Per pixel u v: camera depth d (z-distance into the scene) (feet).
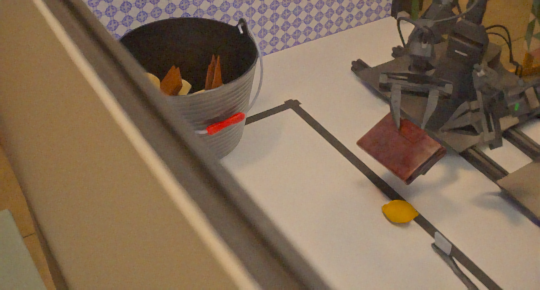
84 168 1.803
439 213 4.505
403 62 5.779
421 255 4.210
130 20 5.095
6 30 2.413
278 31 5.995
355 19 6.443
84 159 1.753
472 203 4.579
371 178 4.783
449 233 4.358
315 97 5.559
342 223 4.437
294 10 5.956
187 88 4.850
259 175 4.806
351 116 5.358
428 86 4.344
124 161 1.336
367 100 5.532
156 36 5.108
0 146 9.401
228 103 4.515
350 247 4.270
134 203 1.388
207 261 1.063
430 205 4.567
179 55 5.251
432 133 5.026
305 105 5.471
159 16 5.221
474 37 5.095
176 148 1.241
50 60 1.727
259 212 1.081
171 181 1.138
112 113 1.292
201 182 1.169
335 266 4.146
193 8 5.356
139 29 4.989
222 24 5.070
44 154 2.557
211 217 1.072
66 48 1.487
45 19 1.608
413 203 4.583
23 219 8.258
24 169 3.738
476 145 5.080
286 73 5.839
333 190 4.687
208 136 4.640
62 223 2.840
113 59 1.461
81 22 1.619
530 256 4.182
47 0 1.676
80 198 2.072
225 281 1.017
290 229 4.395
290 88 5.660
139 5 5.063
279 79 5.765
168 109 1.298
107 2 4.893
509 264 4.134
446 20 4.415
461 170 4.852
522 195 4.466
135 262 1.617
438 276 4.072
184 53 5.250
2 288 3.565
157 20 5.063
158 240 1.313
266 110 5.413
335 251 4.244
